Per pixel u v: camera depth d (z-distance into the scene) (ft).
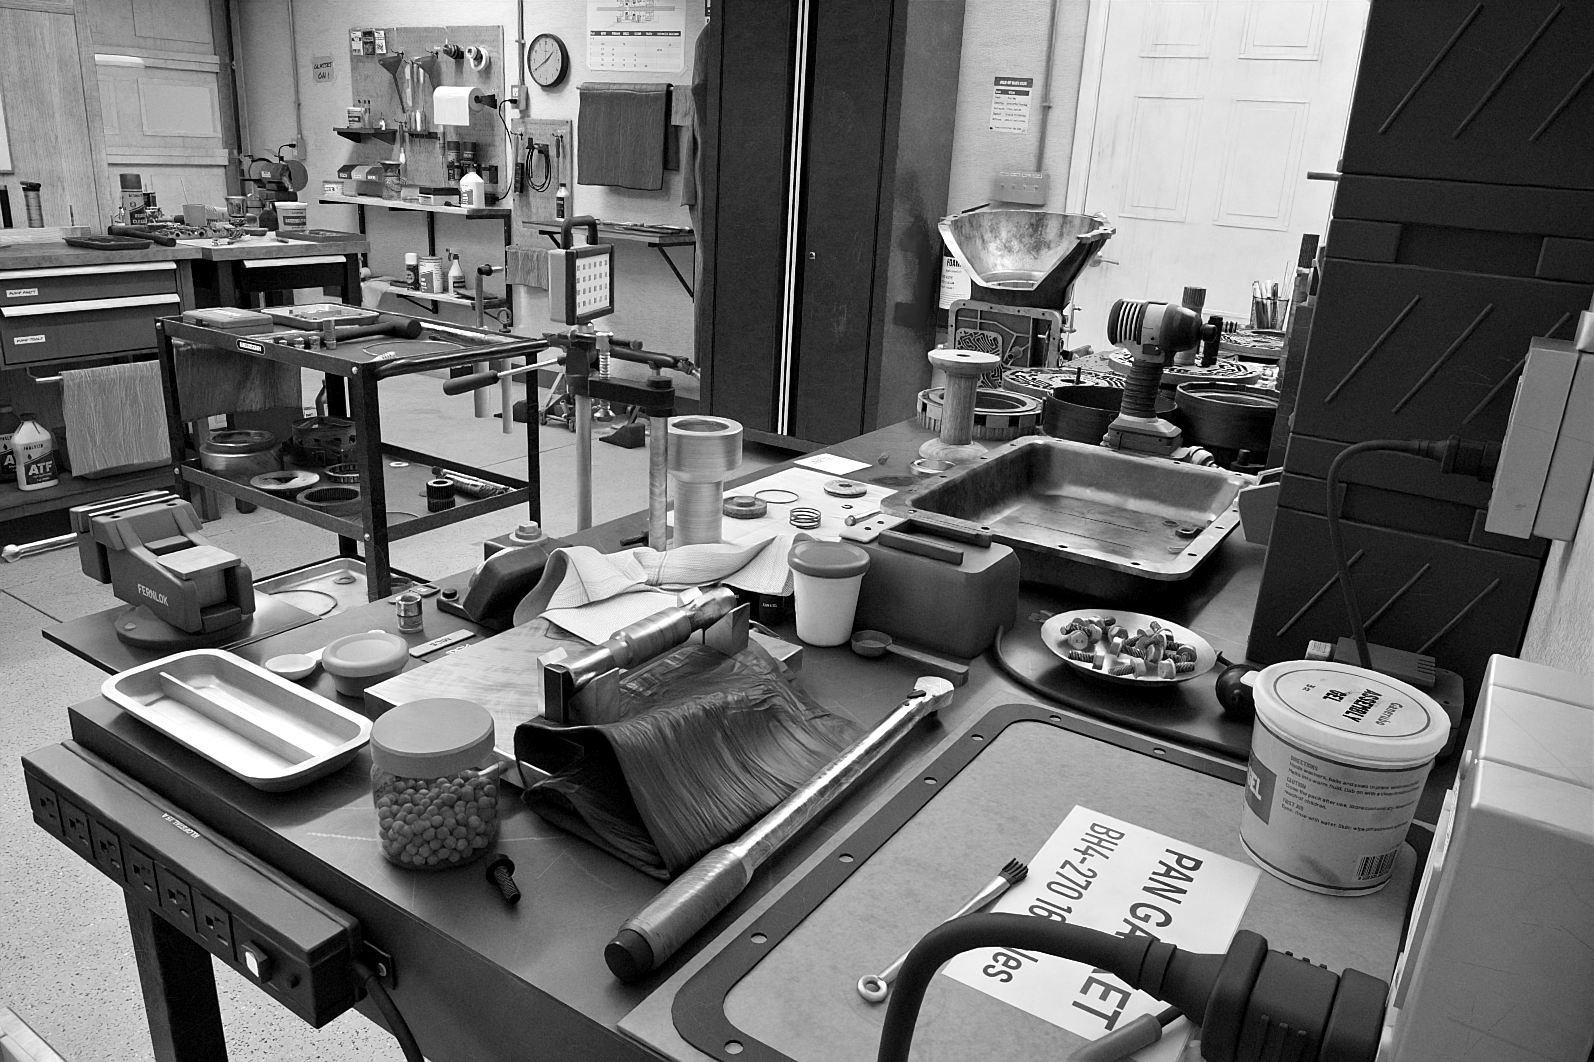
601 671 2.381
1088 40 13.342
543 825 2.251
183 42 21.104
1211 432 5.290
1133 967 0.785
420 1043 2.071
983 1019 1.792
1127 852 2.256
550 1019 1.820
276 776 2.229
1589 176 2.507
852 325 14.368
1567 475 2.163
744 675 2.646
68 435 10.569
